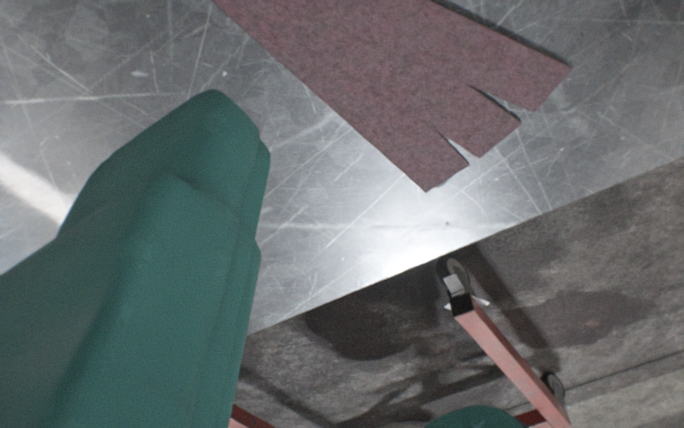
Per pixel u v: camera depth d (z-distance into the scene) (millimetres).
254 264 80
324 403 2349
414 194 264
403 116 233
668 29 220
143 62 205
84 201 95
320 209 264
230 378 67
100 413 52
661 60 229
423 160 250
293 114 227
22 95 209
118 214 71
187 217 72
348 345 2082
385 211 269
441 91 226
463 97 229
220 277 71
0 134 219
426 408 2474
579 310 2091
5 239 255
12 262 265
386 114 231
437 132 240
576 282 1972
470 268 1858
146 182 72
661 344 2321
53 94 210
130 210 69
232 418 1947
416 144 243
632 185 1678
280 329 1971
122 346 57
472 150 248
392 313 1978
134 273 62
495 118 238
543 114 241
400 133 238
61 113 216
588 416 2702
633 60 227
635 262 1931
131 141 101
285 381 2202
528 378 1974
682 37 223
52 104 213
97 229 72
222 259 73
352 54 211
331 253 285
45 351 59
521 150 253
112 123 221
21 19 190
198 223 73
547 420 2217
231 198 81
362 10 199
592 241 1832
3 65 201
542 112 240
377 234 279
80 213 92
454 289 1710
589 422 2748
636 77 233
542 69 224
